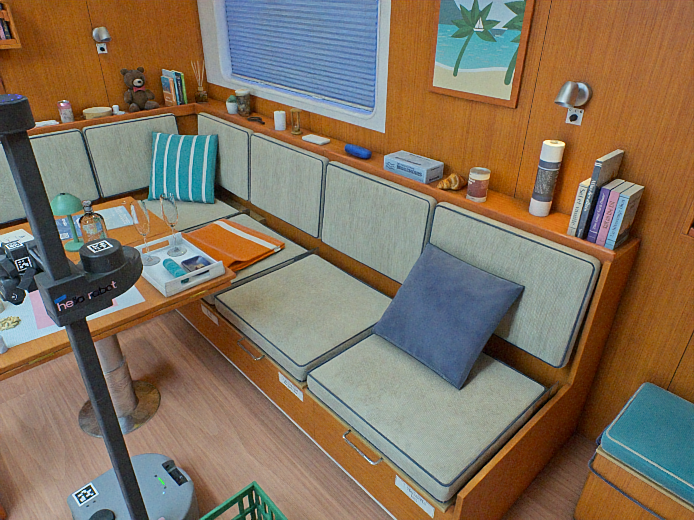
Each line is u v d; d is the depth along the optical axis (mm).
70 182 2637
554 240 1545
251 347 2022
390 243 2006
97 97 2844
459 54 1801
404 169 2000
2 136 835
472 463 1346
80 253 1027
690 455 1390
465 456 1356
